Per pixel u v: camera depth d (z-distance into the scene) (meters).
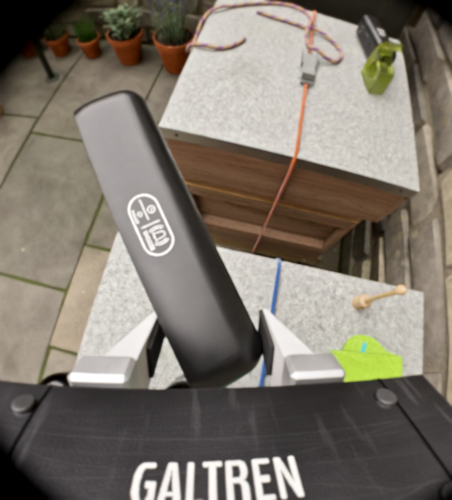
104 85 1.546
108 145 0.124
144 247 0.119
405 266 0.856
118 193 0.122
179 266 0.120
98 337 0.353
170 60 1.518
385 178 0.491
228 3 0.605
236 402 0.070
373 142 0.515
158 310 0.117
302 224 0.808
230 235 0.927
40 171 1.328
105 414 0.062
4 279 1.148
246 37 0.567
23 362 1.060
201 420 0.064
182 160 0.550
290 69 0.549
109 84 1.552
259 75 0.532
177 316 0.116
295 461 0.055
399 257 0.897
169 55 1.479
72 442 0.054
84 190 1.327
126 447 0.055
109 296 0.371
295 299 0.402
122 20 1.336
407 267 0.852
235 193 0.669
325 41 0.599
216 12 0.587
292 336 0.115
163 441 0.057
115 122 0.127
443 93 0.778
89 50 1.531
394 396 0.071
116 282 0.378
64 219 1.270
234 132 0.479
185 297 0.118
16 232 1.219
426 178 0.826
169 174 0.128
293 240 0.882
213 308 0.119
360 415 0.067
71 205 1.295
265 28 0.586
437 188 0.777
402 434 0.061
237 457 0.055
